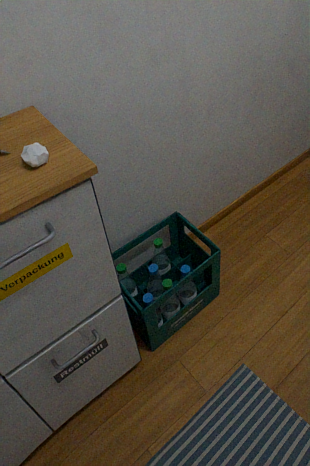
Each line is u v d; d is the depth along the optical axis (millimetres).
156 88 1064
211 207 1598
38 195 614
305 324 1327
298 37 1437
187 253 1457
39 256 685
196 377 1191
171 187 1334
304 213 1726
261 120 1540
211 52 1149
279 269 1498
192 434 1062
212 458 1018
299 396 1146
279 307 1376
